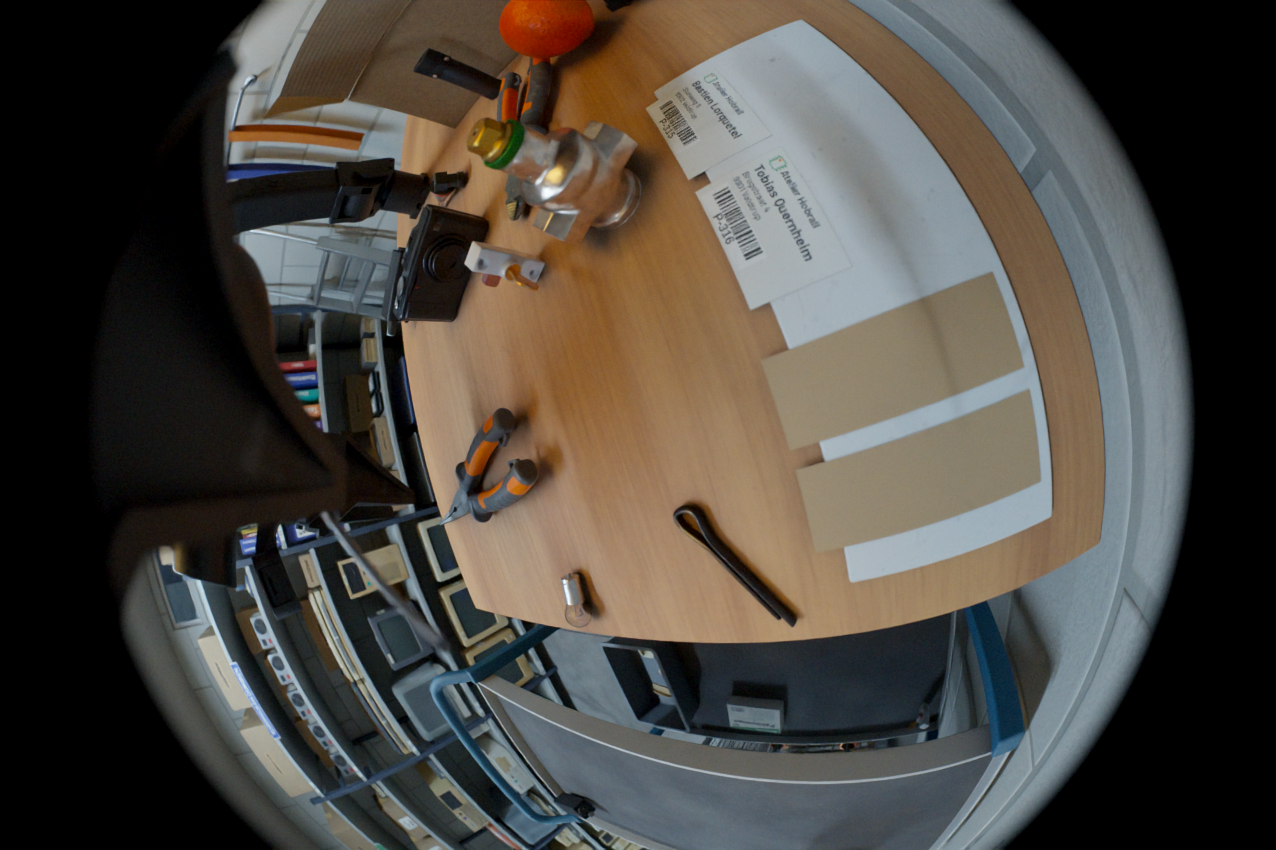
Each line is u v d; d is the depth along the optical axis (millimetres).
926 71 72
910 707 371
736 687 589
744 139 143
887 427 131
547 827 1155
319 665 1053
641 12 157
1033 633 126
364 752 882
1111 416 51
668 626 219
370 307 1397
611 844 1354
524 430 274
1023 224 72
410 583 1440
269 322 55
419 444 1692
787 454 165
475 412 315
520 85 243
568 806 368
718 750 227
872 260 123
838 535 147
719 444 185
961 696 319
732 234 158
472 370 311
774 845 185
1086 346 59
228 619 600
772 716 513
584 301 224
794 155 132
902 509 128
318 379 1261
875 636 428
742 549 184
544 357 251
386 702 1272
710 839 242
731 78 136
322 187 220
